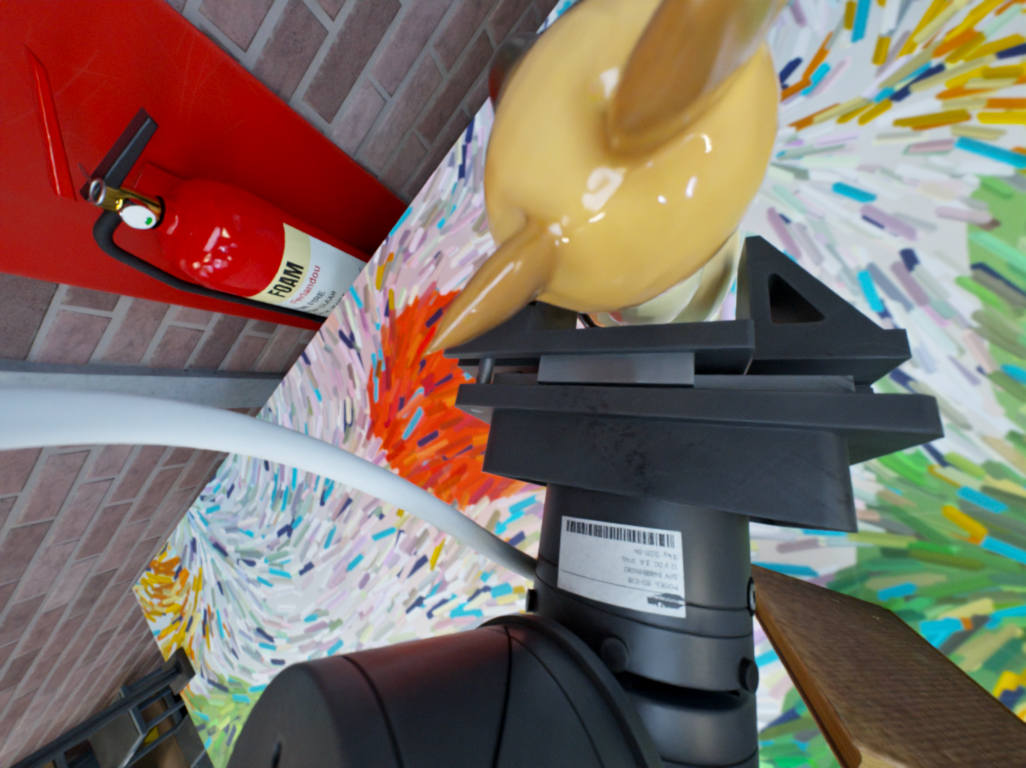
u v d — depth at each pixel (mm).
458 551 439
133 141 333
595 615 73
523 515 411
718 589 72
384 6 493
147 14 349
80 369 534
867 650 234
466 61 632
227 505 586
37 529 687
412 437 464
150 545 973
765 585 295
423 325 462
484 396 97
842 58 318
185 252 403
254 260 438
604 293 56
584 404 84
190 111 419
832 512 61
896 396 60
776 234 332
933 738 173
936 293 294
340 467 74
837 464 63
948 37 294
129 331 556
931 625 291
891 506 301
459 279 445
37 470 609
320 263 521
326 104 527
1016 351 278
